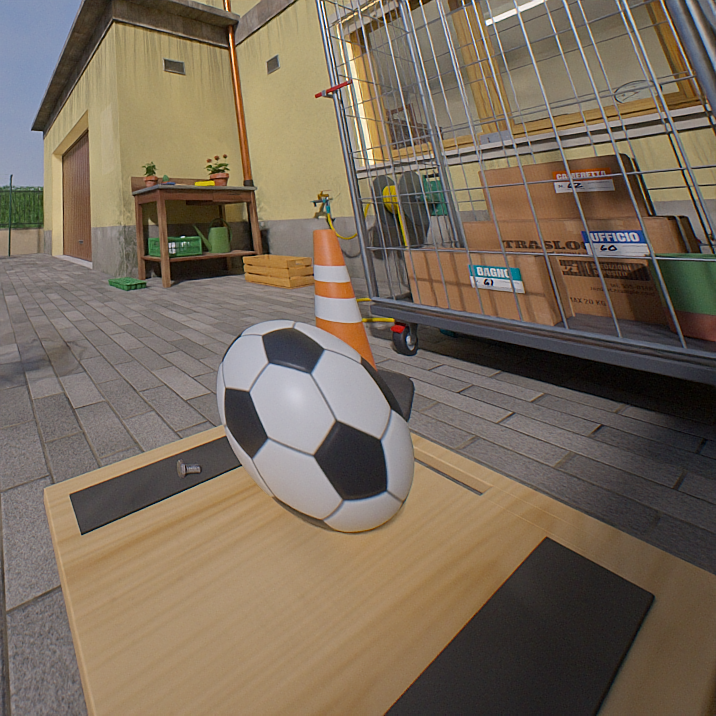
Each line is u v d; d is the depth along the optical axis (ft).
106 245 10.916
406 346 3.463
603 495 1.697
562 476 1.829
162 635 0.879
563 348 2.496
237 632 0.879
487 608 0.904
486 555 1.053
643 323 2.810
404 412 2.380
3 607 1.293
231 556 1.081
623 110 5.309
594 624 0.860
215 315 5.366
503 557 1.045
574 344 2.451
